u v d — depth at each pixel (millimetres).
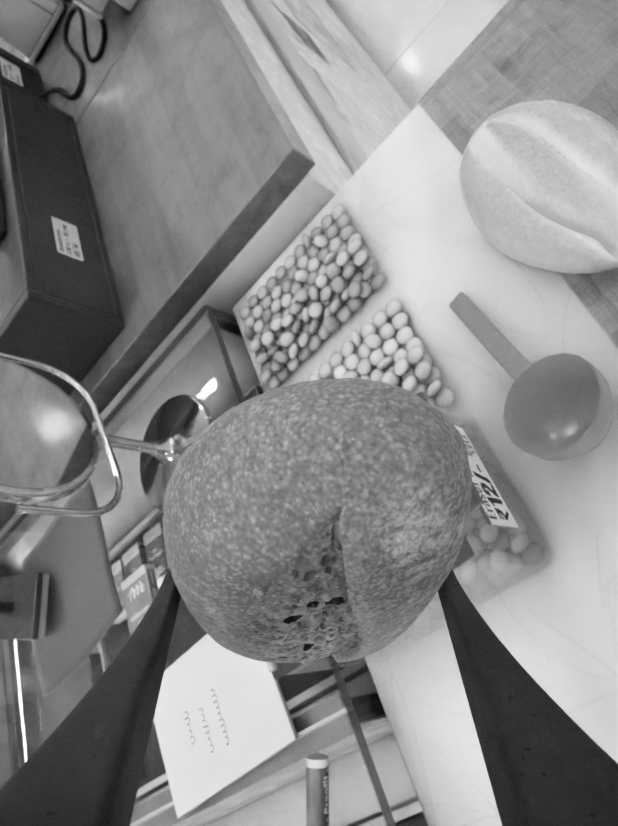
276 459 128
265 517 133
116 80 824
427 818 399
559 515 381
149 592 573
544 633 373
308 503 130
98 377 698
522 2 472
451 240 475
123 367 689
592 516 368
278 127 564
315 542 134
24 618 680
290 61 818
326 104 801
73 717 139
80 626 658
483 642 158
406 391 139
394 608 154
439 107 507
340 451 127
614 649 346
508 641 387
